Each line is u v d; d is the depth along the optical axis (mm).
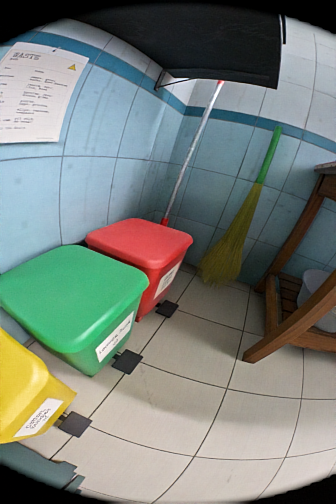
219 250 814
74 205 454
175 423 308
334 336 489
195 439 255
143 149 585
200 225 936
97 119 332
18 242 335
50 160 305
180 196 889
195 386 441
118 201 635
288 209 743
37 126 210
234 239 792
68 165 360
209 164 759
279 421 301
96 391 362
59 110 220
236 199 807
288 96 438
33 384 133
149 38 121
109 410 313
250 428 289
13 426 69
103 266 385
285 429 263
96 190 503
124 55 186
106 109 327
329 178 510
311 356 577
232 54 178
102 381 400
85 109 278
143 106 424
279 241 834
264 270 939
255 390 434
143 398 376
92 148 389
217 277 872
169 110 547
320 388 414
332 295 321
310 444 160
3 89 81
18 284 272
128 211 732
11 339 180
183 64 280
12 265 338
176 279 934
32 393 124
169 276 620
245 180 746
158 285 551
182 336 625
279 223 791
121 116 388
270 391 428
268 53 130
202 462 165
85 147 367
